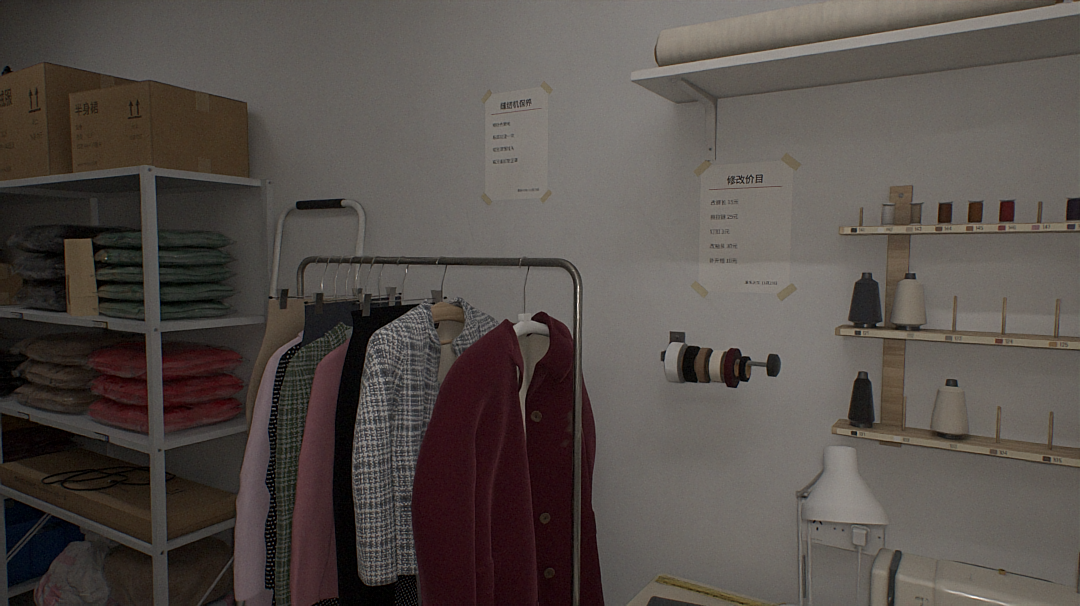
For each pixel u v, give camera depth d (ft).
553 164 6.145
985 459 4.537
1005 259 4.417
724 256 5.370
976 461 4.564
